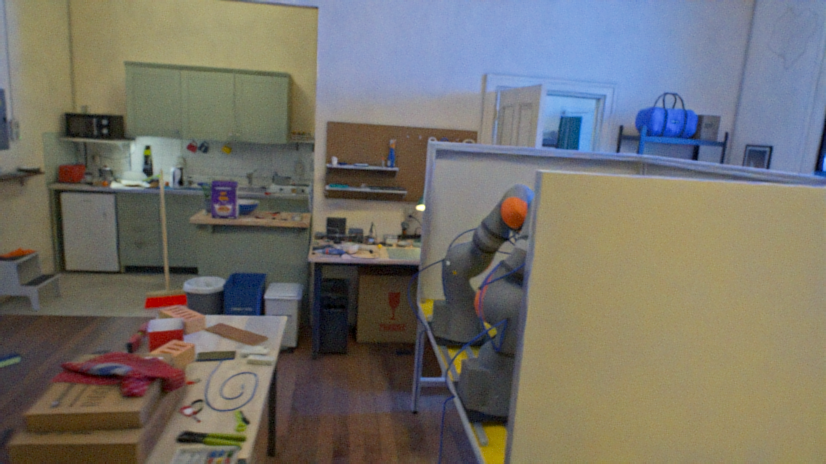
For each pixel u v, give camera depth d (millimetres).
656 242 1309
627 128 4491
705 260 1338
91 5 5415
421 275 3020
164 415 1632
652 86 4444
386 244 4102
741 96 4545
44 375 3328
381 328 4157
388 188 4255
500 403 1828
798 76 3969
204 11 5574
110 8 5445
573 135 5931
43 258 5121
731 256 1346
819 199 1347
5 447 2609
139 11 5488
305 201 5538
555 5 4197
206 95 5459
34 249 4960
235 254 4201
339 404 3239
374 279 4065
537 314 1306
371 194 4288
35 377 3296
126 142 5484
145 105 5399
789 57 4056
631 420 1408
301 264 4291
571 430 1389
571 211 1262
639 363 1375
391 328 4170
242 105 5528
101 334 3985
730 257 1346
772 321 1404
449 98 4236
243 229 4169
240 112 5532
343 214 4313
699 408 1430
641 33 4338
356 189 4058
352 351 3995
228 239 4169
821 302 1413
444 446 2883
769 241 1352
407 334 4201
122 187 5276
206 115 5499
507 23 4176
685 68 4451
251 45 5707
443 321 2481
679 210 1299
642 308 1342
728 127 4616
